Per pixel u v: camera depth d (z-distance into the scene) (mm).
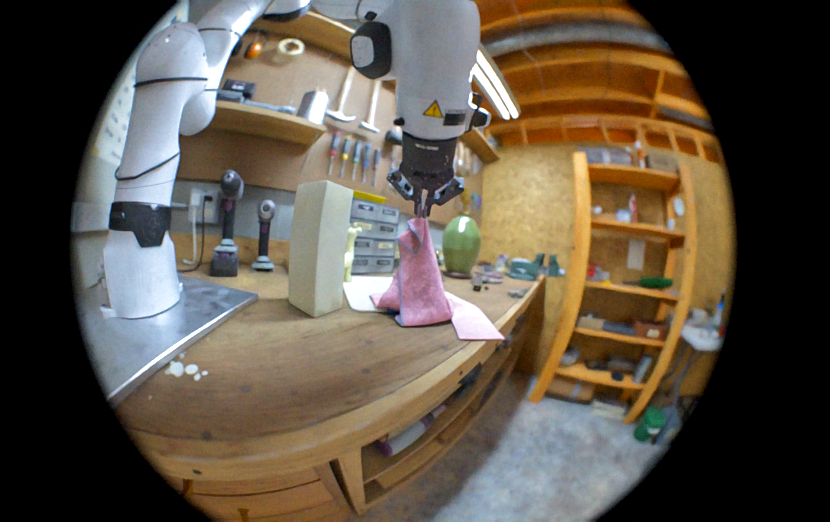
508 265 1348
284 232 594
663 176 298
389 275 668
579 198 777
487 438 615
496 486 287
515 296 505
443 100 145
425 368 177
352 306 324
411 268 345
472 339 244
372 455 271
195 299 164
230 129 358
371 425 99
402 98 159
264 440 54
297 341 187
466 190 760
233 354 122
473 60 113
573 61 440
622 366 502
